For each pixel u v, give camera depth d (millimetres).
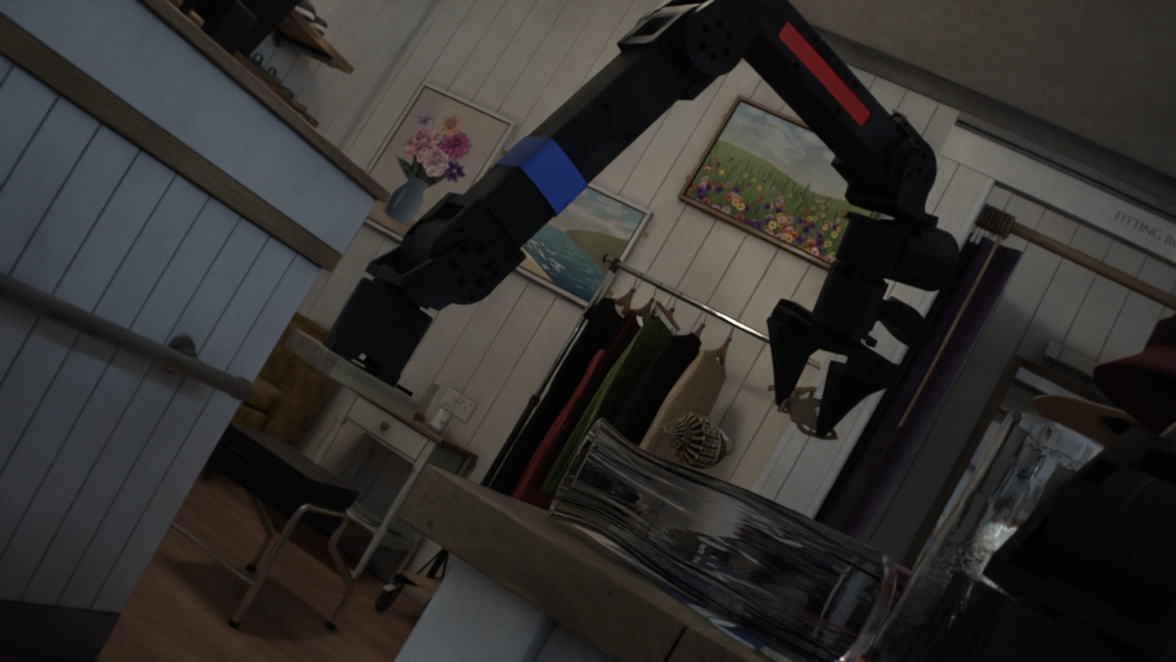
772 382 4351
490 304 4754
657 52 897
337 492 3001
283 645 2907
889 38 4386
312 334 4850
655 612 535
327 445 4359
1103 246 4148
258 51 4457
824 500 3027
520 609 583
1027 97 4189
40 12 1363
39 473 1744
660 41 893
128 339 1665
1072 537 436
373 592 4181
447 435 4645
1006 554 441
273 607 3201
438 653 588
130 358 1819
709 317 4488
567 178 873
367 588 4188
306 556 4108
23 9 1338
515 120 4967
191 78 1643
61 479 1795
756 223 4510
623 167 4766
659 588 648
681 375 4182
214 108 1713
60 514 1826
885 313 1097
